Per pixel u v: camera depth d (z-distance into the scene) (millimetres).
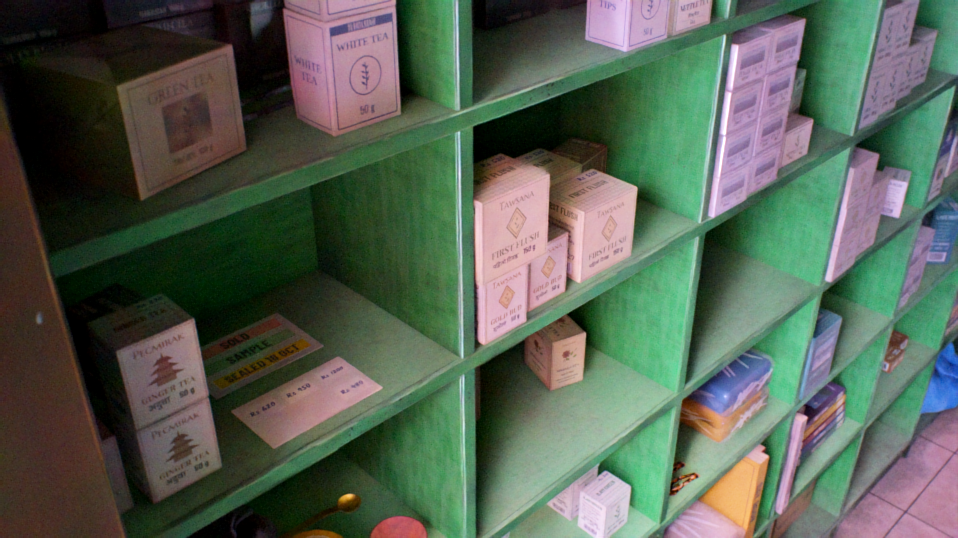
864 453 2671
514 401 1406
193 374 785
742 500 1823
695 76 1193
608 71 991
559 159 1212
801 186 1656
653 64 1234
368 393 943
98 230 649
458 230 918
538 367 1446
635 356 1464
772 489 1972
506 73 946
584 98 1343
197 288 1035
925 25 1841
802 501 2427
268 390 947
